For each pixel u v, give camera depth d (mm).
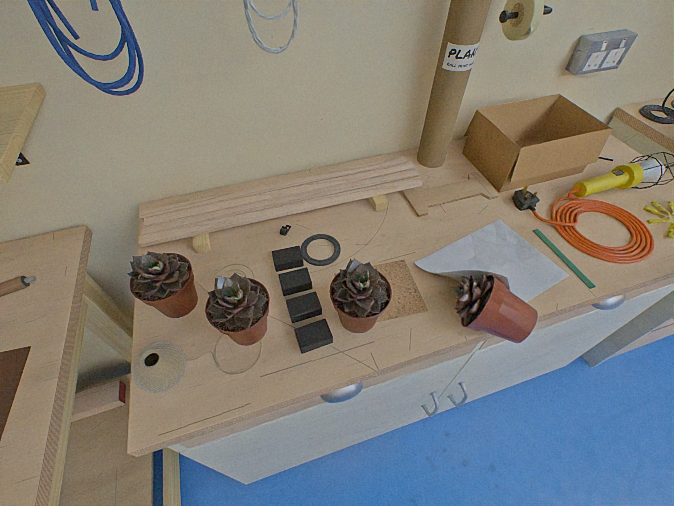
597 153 851
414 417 1203
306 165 922
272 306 660
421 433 1331
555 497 1202
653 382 1451
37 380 592
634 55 993
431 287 686
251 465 956
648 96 1147
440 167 930
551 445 1304
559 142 787
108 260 954
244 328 539
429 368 774
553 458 1277
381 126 903
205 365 587
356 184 830
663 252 741
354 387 653
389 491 1215
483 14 656
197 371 581
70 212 811
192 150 790
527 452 1290
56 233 808
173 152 779
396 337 619
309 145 878
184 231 734
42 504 496
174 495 1074
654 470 1252
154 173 803
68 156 715
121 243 924
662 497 1202
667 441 1311
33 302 690
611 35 881
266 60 696
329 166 934
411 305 656
